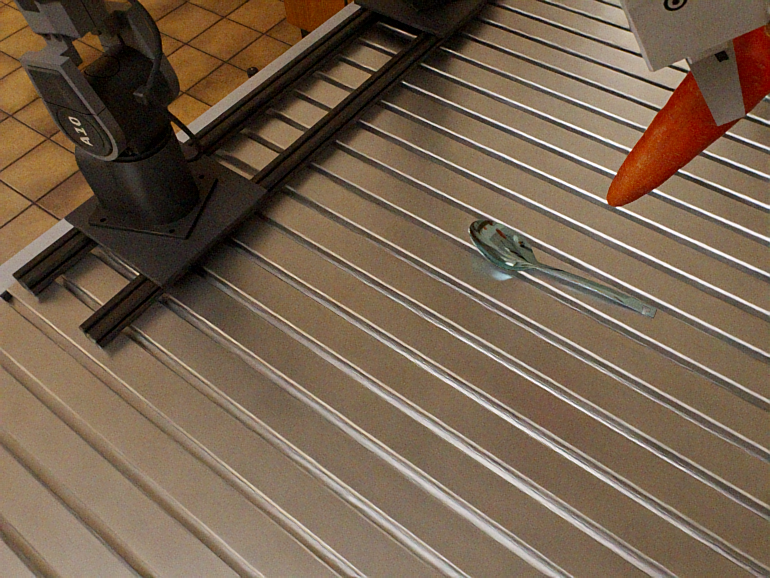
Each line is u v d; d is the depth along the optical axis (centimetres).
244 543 44.1
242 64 220.4
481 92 72.7
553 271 56.4
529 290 55.8
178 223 57.5
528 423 48.9
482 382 50.7
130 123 47.9
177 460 47.7
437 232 60.7
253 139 70.3
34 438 49.2
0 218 181.3
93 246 59.9
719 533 43.5
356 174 64.9
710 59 28.6
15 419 50.1
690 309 54.1
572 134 67.3
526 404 49.5
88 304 57.9
